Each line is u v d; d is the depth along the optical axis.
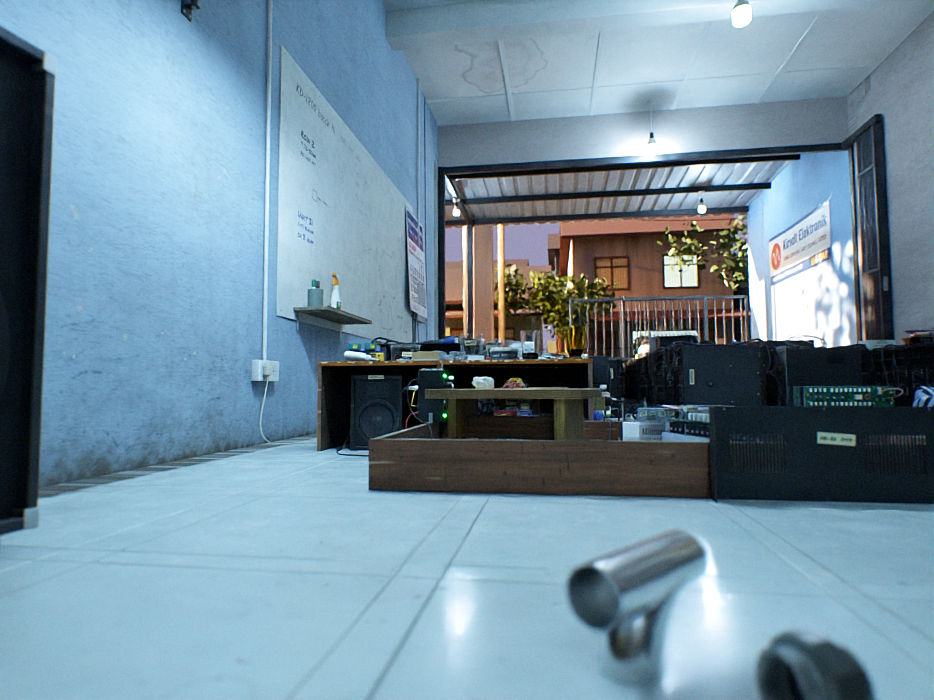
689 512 1.125
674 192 8.168
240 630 0.589
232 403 2.301
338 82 3.498
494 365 2.269
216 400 2.193
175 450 1.953
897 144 5.055
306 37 3.048
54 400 1.484
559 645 0.551
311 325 3.060
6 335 0.873
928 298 4.665
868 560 0.813
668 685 0.477
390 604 0.657
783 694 0.424
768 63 5.294
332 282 3.339
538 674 0.496
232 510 1.162
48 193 0.927
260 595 0.687
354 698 0.459
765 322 8.278
